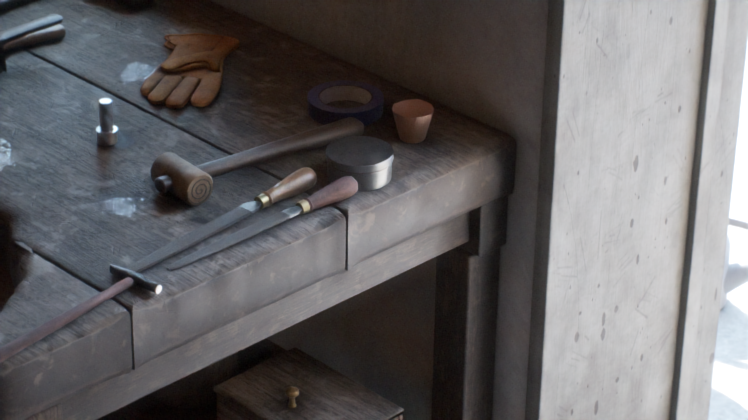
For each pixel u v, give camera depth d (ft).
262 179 10.269
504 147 10.680
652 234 11.351
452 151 10.546
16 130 10.669
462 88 10.876
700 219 11.537
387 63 11.219
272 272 9.789
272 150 10.330
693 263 11.644
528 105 10.580
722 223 11.795
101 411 9.477
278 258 9.788
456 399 11.320
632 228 11.200
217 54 11.328
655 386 11.911
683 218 11.505
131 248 9.686
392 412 11.179
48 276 9.463
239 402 11.243
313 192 10.161
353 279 10.358
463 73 10.835
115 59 11.397
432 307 11.605
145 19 11.845
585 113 10.558
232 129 10.715
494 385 11.451
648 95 10.876
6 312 9.206
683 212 11.484
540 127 10.571
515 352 11.245
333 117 10.723
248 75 11.255
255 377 11.443
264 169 10.358
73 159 10.414
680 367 11.944
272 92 11.086
